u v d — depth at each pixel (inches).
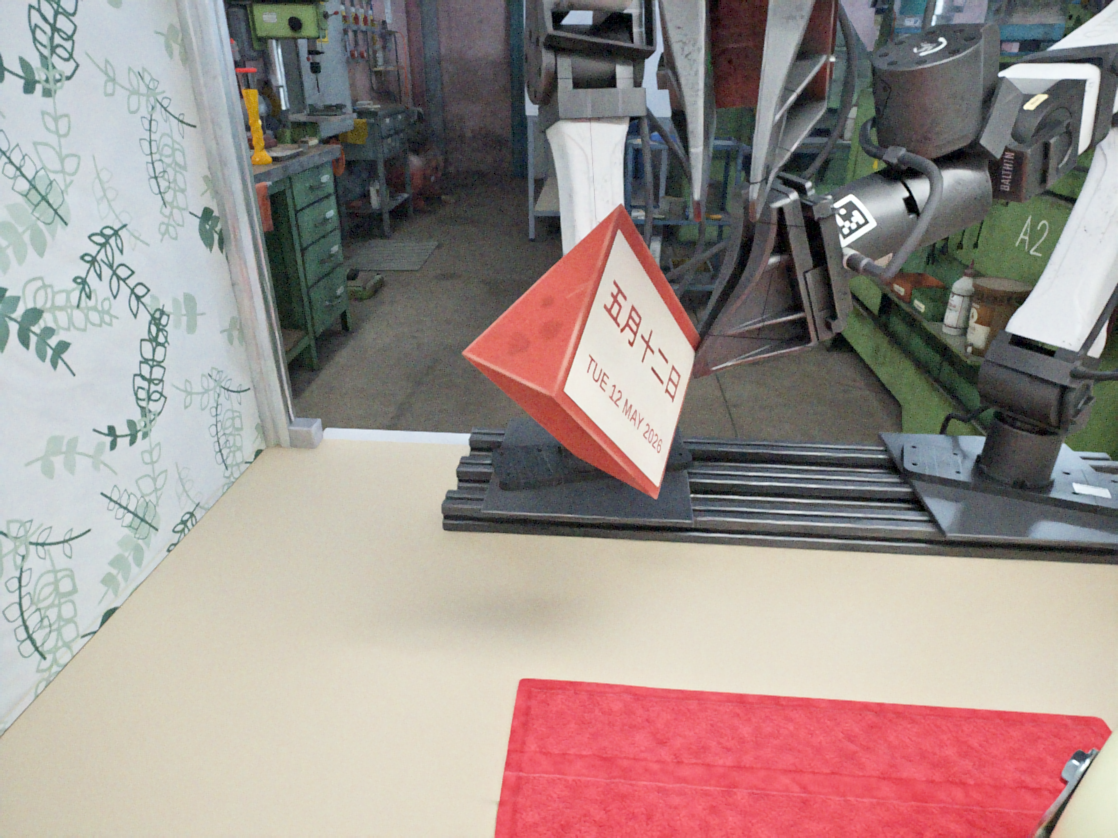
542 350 14.18
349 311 138.63
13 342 19.33
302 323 118.57
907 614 23.90
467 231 218.81
